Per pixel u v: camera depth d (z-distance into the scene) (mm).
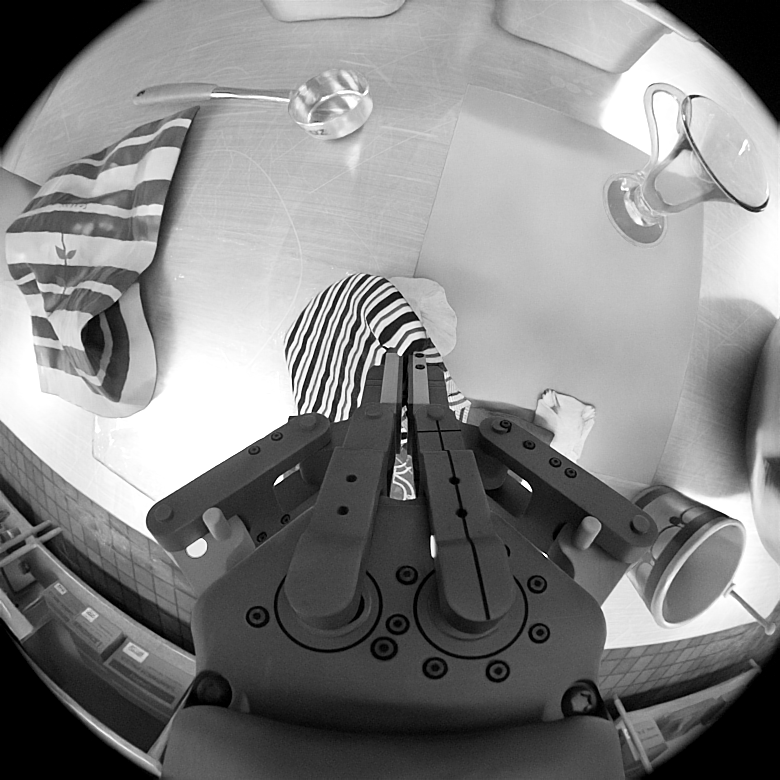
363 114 187
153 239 216
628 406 217
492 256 212
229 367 232
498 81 193
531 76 190
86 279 209
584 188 200
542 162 200
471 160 204
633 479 222
